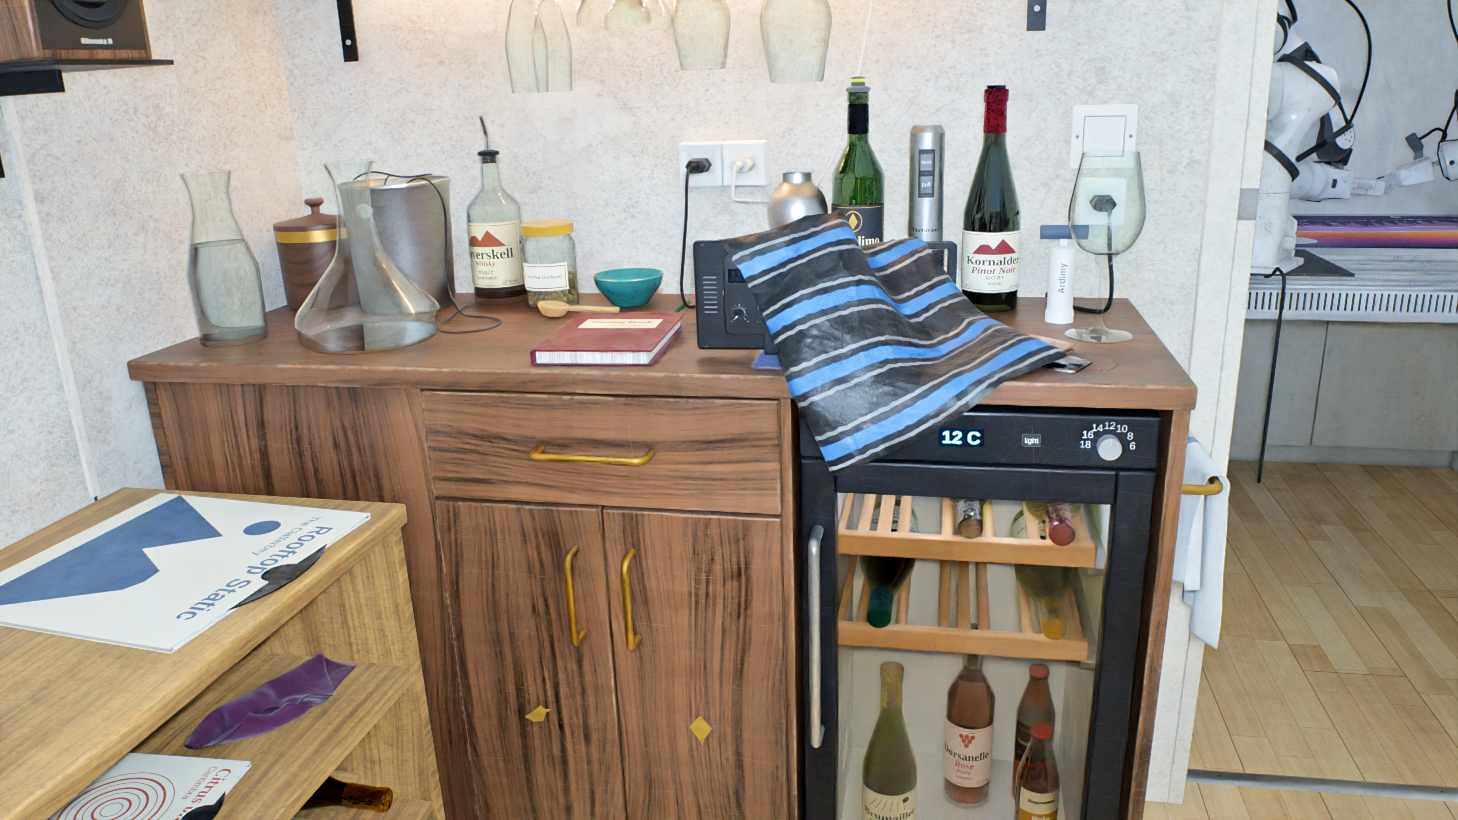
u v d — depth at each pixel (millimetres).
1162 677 1659
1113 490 1142
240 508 1231
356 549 1143
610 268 1651
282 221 1605
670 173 1584
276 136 1648
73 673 888
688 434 1195
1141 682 1208
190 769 1096
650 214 1611
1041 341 1156
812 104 1510
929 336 1205
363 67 1632
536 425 1232
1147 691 1198
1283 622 2280
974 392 1097
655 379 1180
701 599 1259
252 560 1089
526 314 1510
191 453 1378
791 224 1194
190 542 1139
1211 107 1401
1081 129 1437
